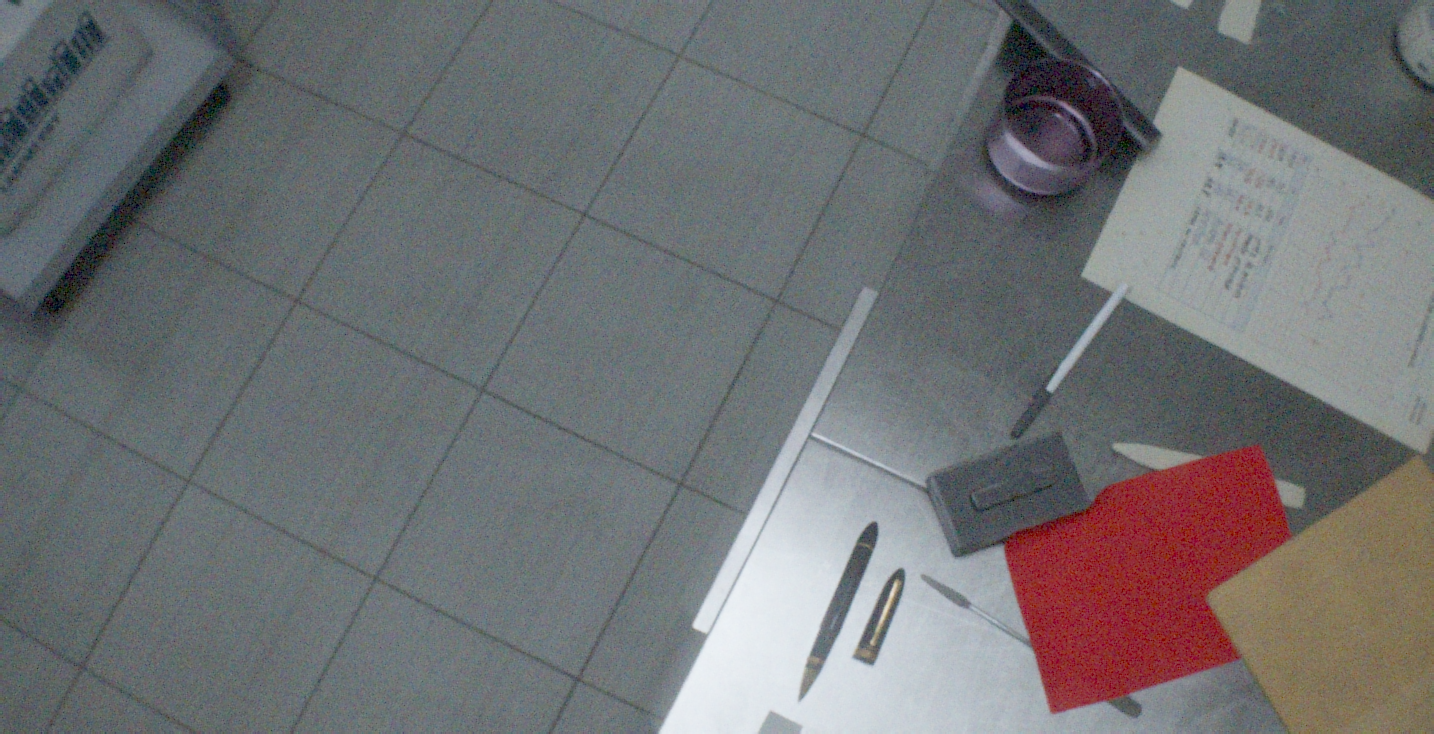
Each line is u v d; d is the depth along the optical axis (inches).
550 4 79.82
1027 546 35.79
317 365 72.66
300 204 75.33
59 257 66.20
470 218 75.57
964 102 57.28
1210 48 40.70
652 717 68.18
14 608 67.84
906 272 37.95
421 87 77.82
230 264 74.09
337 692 67.66
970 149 39.18
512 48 78.83
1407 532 36.17
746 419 73.00
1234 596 35.52
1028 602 35.39
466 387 72.72
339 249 74.67
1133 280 38.20
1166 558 35.89
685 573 70.42
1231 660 35.13
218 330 72.93
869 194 77.19
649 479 71.77
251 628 68.36
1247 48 40.79
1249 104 40.15
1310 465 36.90
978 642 35.04
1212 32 40.88
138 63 69.43
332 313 73.57
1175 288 38.20
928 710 34.46
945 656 34.89
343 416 71.91
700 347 74.03
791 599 35.14
